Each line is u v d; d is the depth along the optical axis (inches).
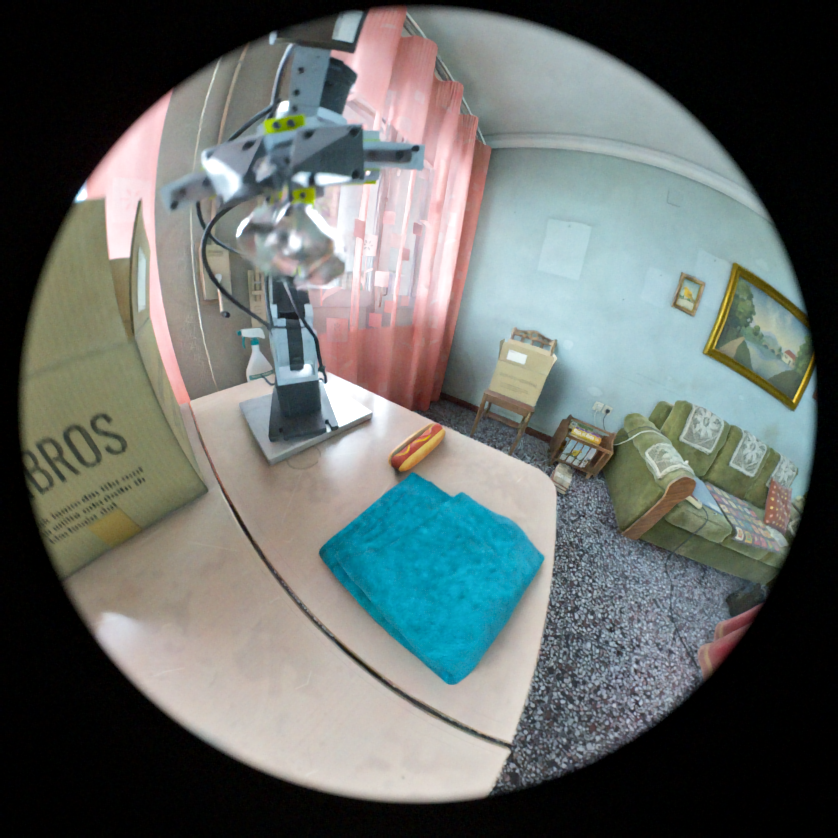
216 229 15.39
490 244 57.18
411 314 61.95
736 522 17.16
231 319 22.12
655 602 20.20
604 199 33.99
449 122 24.95
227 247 8.90
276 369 12.28
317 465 11.97
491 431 72.00
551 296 54.03
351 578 6.17
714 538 18.99
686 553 24.44
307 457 12.37
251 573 5.89
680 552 25.49
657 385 43.78
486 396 58.57
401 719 2.81
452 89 20.08
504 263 57.54
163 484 6.02
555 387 63.18
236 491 8.92
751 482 20.31
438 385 81.23
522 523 10.26
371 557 6.73
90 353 2.72
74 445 2.47
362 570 6.16
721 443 26.93
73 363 2.22
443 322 60.47
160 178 7.36
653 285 36.10
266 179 2.85
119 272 6.15
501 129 34.43
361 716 2.74
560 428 59.63
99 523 3.15
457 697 3.48
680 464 25.22
